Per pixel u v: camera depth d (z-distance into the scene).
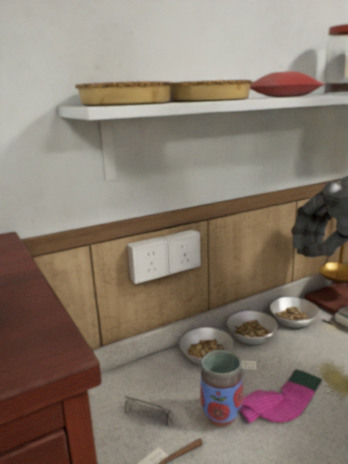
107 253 0.885
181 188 0.942
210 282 1.059
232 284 1.101
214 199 0.999
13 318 0.463
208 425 0.782
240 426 0.778
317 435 0.752
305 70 1.038
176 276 0.997
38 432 0.389
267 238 1.122
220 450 0.727
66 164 0.793
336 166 1.195
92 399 0.859
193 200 0.968
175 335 1.022
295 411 0.802
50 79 0.738
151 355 0.997
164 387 0.887
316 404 0.825
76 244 0.840
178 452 0.699
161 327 1.005
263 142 1.030
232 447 0.732
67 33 0.732
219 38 0.890
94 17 0.749
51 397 0.368
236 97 0.754
